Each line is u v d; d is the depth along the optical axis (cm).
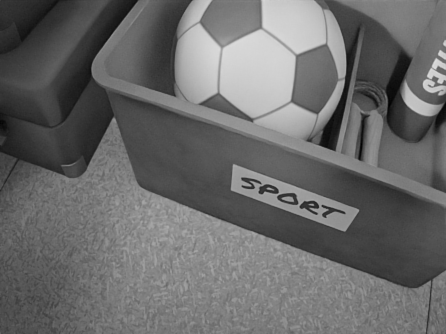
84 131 51.2
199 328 45.1
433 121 61.0
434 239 37.1
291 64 39.7
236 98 41.2
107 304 46.0
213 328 45.2
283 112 41.7
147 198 53.2
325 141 58.1
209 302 46.7
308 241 47.4
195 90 43.3
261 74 39.7
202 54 41.4
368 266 46.9
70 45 43.1
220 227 51.5
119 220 51.4
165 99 35.4
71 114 46.7
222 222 51.8
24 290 46.1
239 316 45.9
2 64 41.6
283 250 50.2
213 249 50.0
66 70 42.9
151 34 45.6
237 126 34.2
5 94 42.2
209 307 46.4
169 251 49.6
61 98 43.5
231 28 39.8
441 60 45.9
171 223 51.5
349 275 48.7
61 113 44.6
